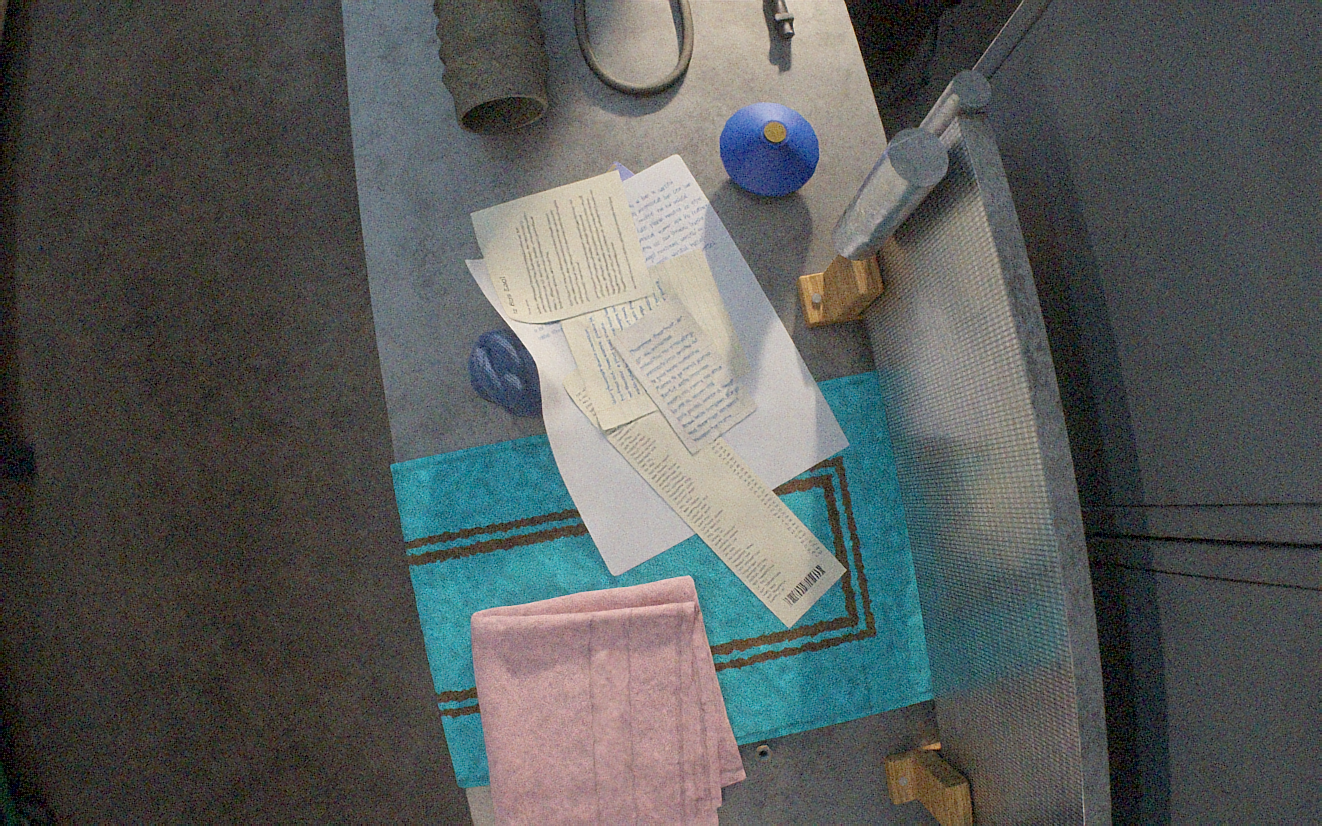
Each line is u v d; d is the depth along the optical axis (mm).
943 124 497
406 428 803
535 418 803
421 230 812
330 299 1697
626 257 809
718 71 820
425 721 1658
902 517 795
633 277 808
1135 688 538
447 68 748
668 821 779
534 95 749
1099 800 452
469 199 813
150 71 1725
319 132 1715
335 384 1689
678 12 823
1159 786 507
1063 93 492
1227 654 420
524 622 767
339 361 1691
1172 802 489
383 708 1659
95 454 1682
